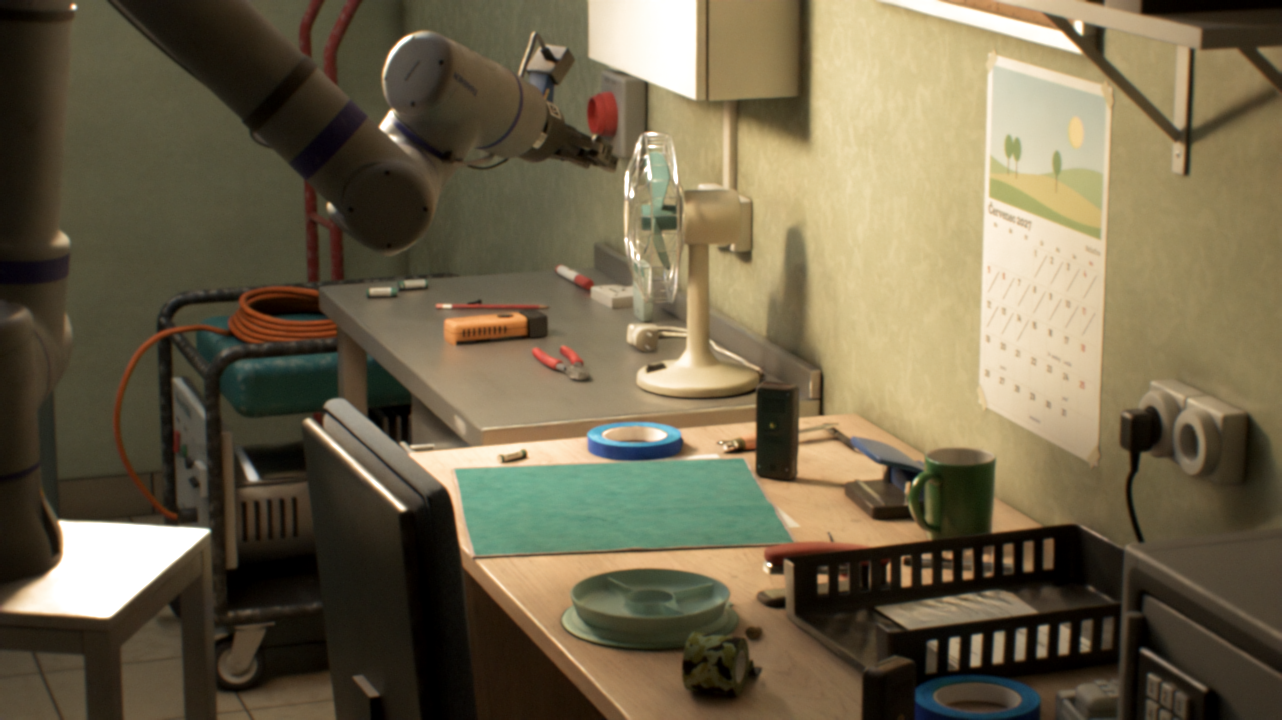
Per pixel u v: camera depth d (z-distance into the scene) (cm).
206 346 506.1
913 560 301.9
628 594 297.1
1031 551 320.2
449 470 352.3
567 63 340.0
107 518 592.9
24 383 314.0
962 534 321.2
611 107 450.5
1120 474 312.2
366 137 311.7
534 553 318.5
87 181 576.7
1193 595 224.3
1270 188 278.9
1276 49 276.0
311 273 581.6
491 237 540.1
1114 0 247.5
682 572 303.0
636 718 269.3
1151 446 294.5
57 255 328.1
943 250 350.8
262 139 327.0
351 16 536.8
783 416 345.8
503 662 367.6
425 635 295.2
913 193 357.9
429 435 411.5
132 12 308.7
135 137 578.0
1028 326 330.4
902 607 298.7
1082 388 318.9
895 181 362.8
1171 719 226.9
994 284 337.9
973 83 339.4
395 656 303.1
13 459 313.8
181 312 588.9
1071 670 282.3
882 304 369.6
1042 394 328.3
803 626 293.2
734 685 273.5
